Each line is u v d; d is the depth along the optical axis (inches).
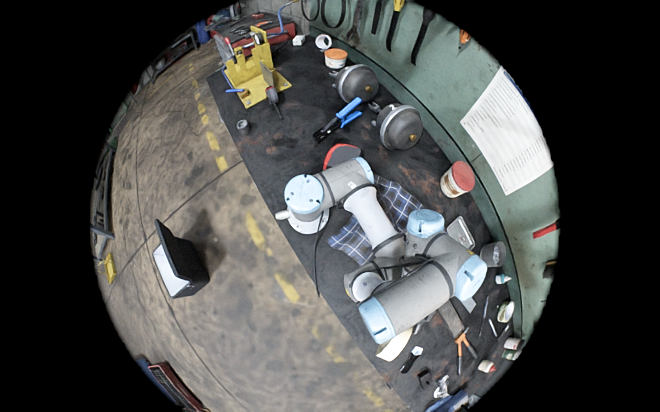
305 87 31.80
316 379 52.87
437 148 30.06
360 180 19.95
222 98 31.46
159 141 68.37
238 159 66.10
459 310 25.11
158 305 54.94
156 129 70.05
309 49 34.74
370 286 13.17
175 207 62.50
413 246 12.57
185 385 47.23
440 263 9.66
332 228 27.17
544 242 13.32
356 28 21.45
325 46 33.42
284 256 60.50
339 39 31.37
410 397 21.95
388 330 8.54
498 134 16.38
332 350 55.24
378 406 49.89
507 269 25.02
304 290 58.78
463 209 28.16
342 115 26.89
